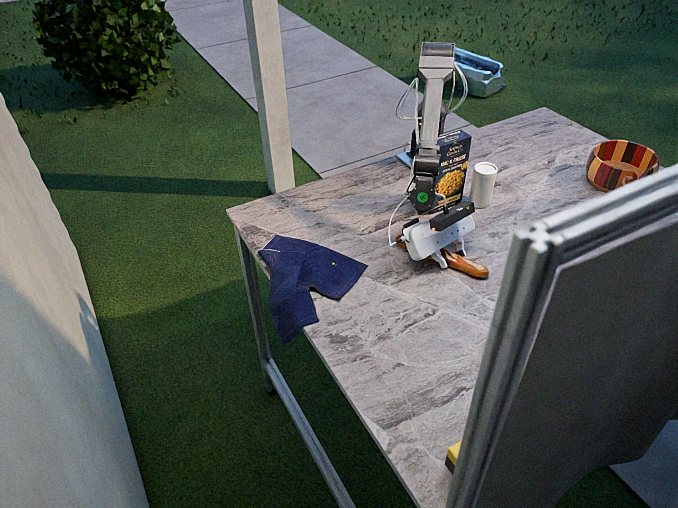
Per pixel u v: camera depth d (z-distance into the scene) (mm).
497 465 605
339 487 1539
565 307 434
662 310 563
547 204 1462
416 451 929
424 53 1266
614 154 1568
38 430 836
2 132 1780
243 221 1437
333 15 5338
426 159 1233
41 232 1691
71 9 3554
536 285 439
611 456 880
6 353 821
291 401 1762
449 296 1208
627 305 484
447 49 1259
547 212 1435
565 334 465
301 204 1489
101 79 3799
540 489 703
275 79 2593
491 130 1780
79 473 969
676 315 600
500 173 1583
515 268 444
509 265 448
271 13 2398
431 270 1274
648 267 457
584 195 1489
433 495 872
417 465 910
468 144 1346
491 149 1688
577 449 679
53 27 3593
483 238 1359
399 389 1025
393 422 972
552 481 702
